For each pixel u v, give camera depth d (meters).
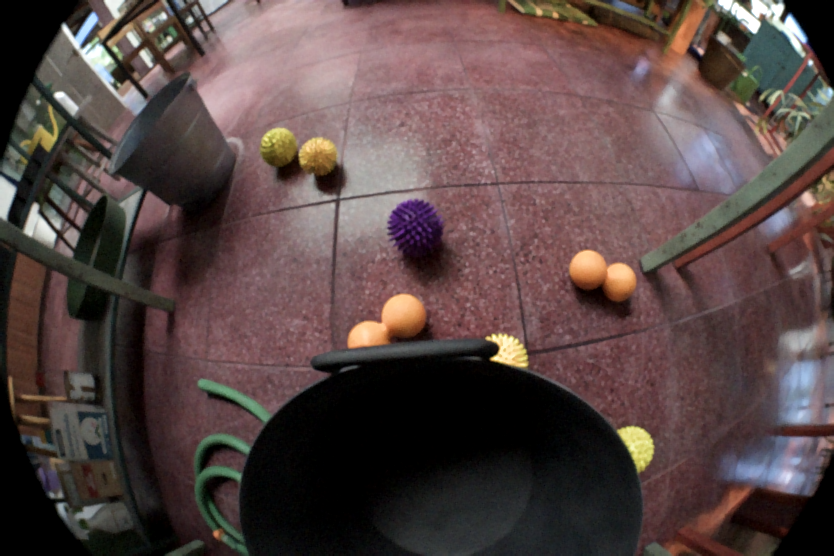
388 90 0.586
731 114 0.601
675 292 0.396
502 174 0.486
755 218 0.193
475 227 0.456
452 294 0.424
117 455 0.218
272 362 0.403
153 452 0.331
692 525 0.214
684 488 0.263
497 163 0.495
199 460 0.324
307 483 0.233
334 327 0.419
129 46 1.030
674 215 0.445
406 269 0.440
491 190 0.476
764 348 0.317
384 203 0.480
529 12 0.726
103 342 0.303
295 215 0.486
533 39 0.668
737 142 0.538
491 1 0.810
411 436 0.358
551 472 0.276
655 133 0.523
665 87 0.608
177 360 0.407
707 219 0.240
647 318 0.388
